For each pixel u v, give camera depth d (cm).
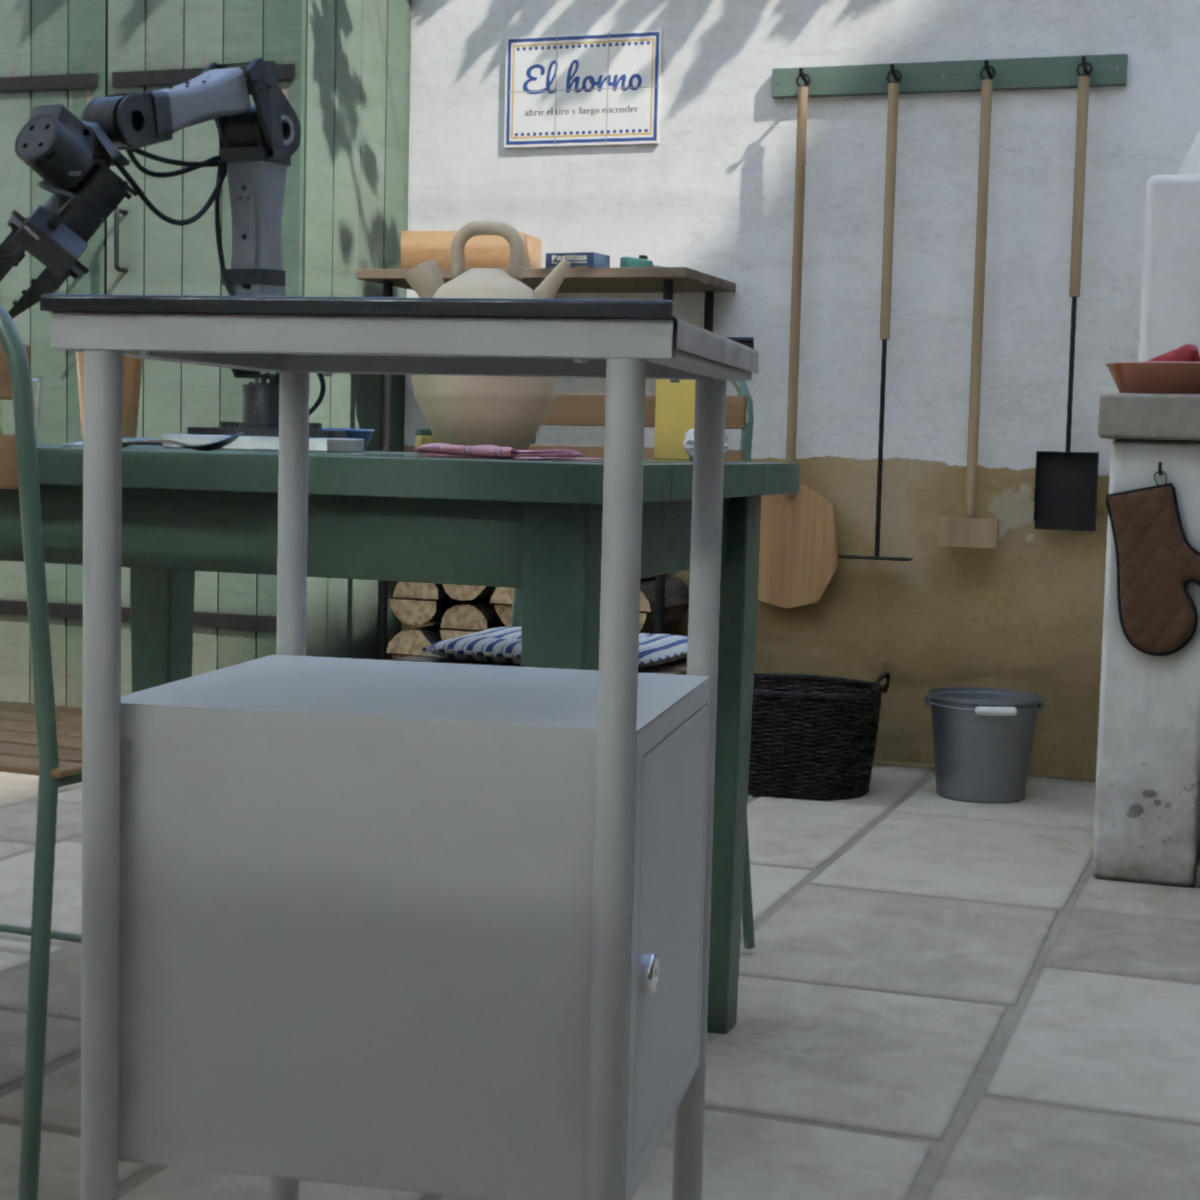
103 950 133.2
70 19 474.6
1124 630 346.9
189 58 464.1
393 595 480.0
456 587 472.8
